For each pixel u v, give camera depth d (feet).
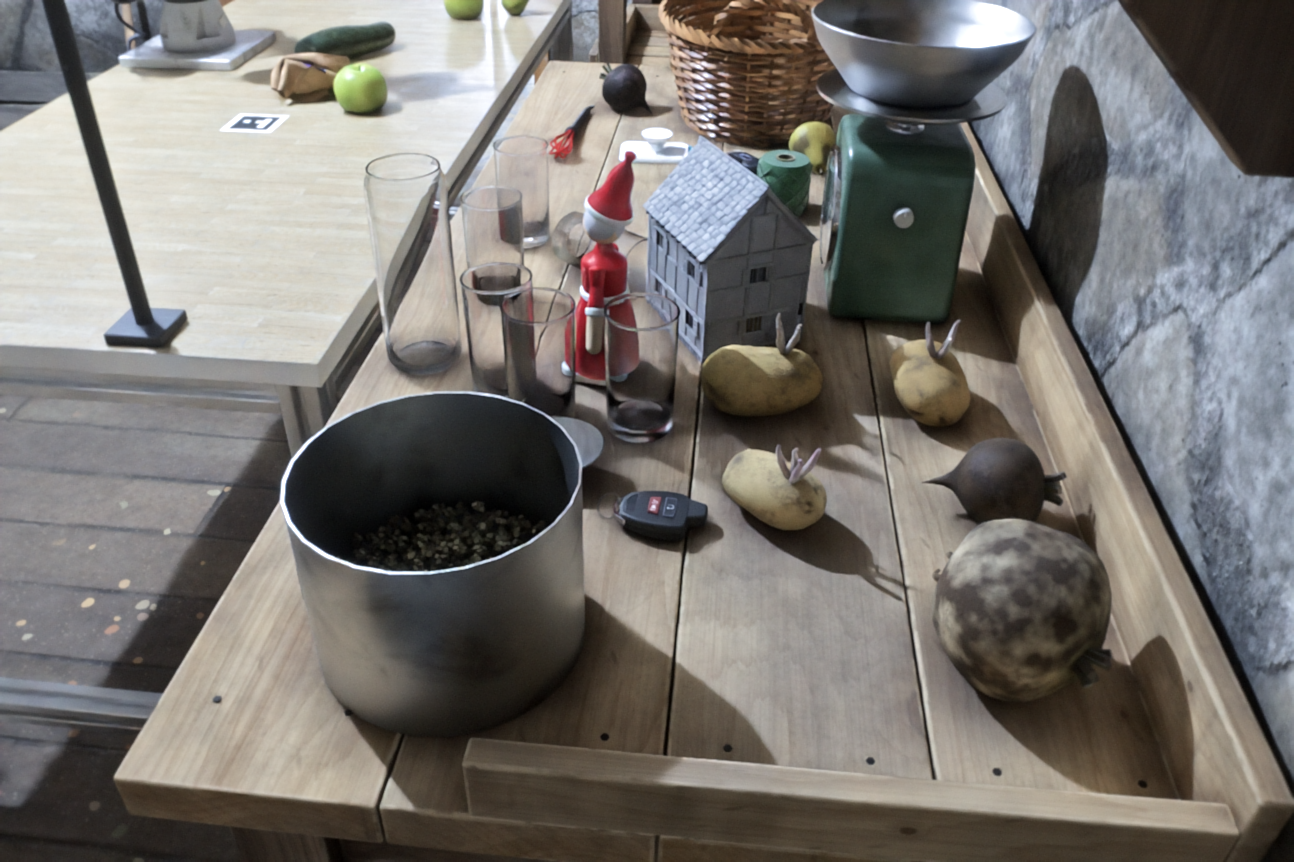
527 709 1.955
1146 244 2.374
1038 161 3.306
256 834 2.053
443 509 2.229
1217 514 1.980
